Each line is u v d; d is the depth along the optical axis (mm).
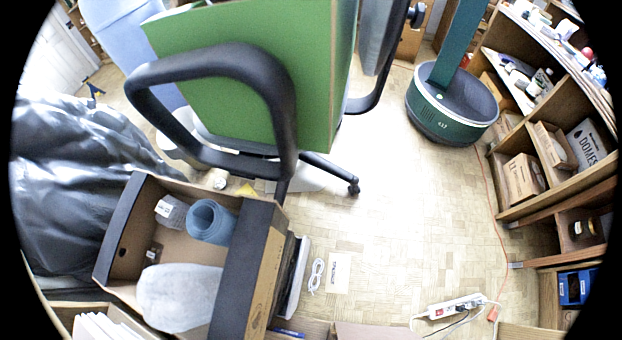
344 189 849
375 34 183
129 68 793
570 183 343
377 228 755
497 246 652
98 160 289
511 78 684
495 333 459
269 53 182
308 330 527
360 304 611
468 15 496
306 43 182
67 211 195
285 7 150
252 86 175
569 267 373
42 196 152
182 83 274
